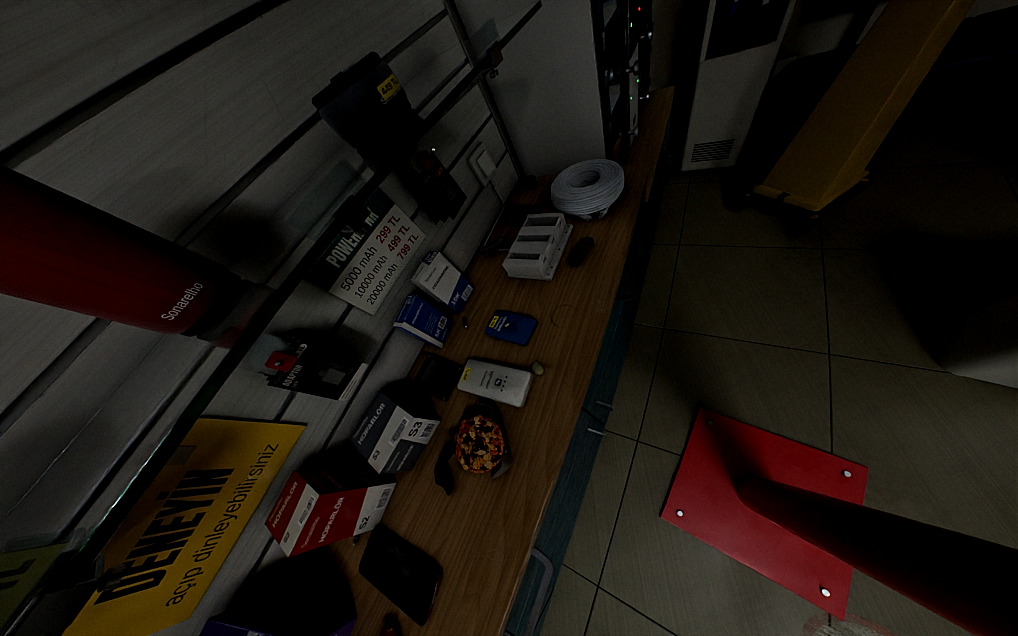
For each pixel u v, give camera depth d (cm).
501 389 43.2
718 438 91.1
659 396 107.2
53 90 17.3
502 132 67.7
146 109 20.9
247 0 24.3
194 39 22.4
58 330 19.5
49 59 16.9
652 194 84.1
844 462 74.6
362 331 44.1
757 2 93.6
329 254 36.6
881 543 34.1
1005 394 67.6
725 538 77.5
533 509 33.9
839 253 103.7
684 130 163.9
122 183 20.8
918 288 87.3
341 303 40.0
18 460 18.9
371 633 33.6
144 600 25.9
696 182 153.8
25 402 19.2
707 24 98.7
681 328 116.8
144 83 20.9
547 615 86.1
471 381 46.3
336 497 34.3
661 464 95.4
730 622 69.1
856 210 108.6
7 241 11.1
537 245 51.7
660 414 103.8
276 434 34.8
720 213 136.7
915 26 62.0
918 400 74.7
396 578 35.2
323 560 41.9
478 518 36.0
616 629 77.7
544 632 84.0
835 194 102.5
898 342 83.0
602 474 101.8
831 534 42.7
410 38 40.3
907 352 80.8
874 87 73.8
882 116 78.3
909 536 31.8
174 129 22.5
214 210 26.5
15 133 16.5
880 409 77.5
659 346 117.3
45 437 19.8
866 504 69.4
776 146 142.5
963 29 84.0
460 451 39.0
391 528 40.1
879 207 105.2
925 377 76.3
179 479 27.0
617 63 64.1
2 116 16.0
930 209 96.9
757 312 106.6
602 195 51.9
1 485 18.4
